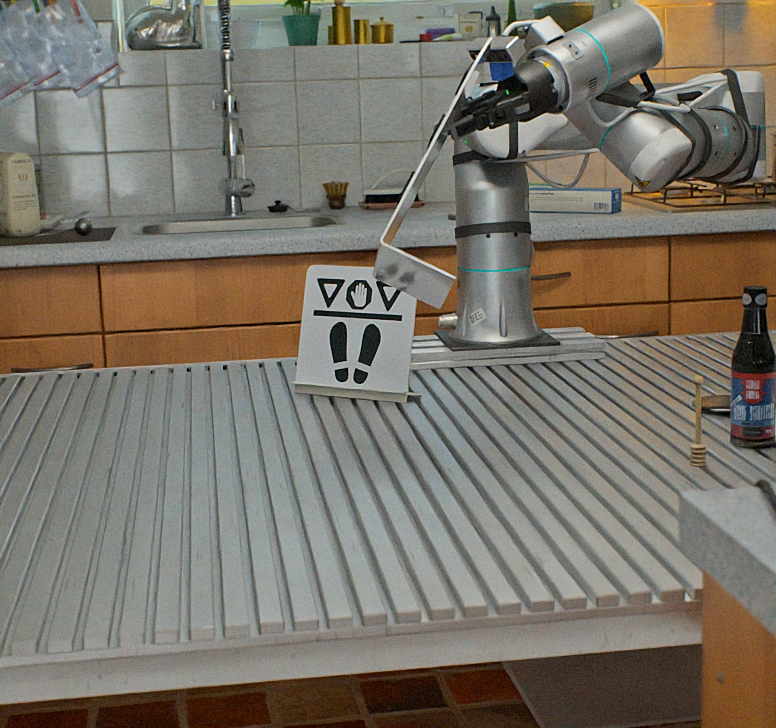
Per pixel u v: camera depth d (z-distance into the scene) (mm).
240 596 1355
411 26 3665
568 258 3063
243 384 2326
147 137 3458
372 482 1731
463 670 2994
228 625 1284
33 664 1265
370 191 3458
